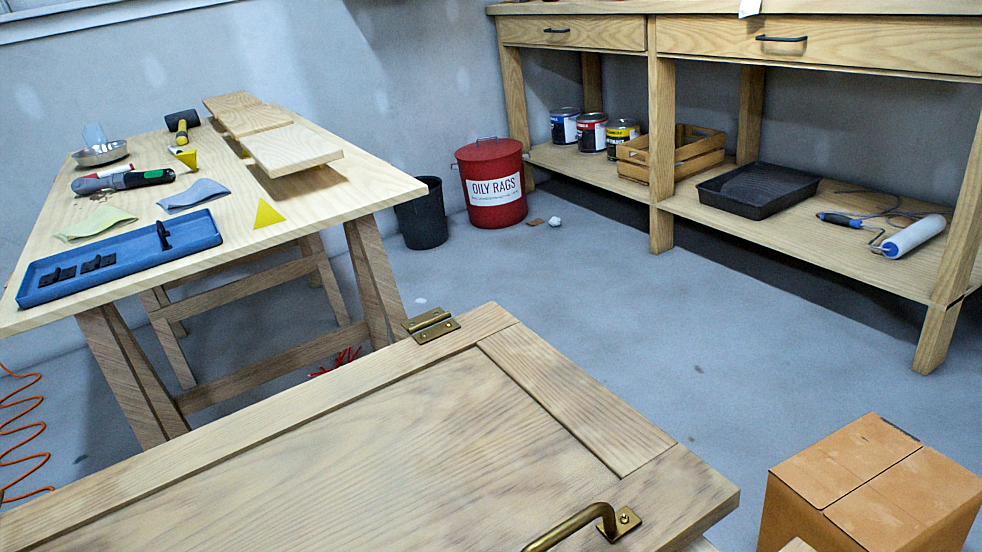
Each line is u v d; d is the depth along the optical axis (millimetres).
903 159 1839
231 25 2099
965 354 1502
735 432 1394
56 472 1623
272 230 967
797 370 1548
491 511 416
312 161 1079
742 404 1471
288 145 1187
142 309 2308
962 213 1247
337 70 2347
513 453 461
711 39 1633
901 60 1233
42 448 1727
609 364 1688
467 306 2088
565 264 2254
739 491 395
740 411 1451
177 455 509
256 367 1458
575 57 2897
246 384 1461
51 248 1061
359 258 1404
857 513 895
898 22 1211
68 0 1865
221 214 1081
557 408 492
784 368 1563
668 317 1848
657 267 2131
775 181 2011
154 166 1512
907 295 1421
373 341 1591
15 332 808
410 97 2545
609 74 2891
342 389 558
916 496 904
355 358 1905
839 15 1310
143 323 2329
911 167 1827
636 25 1857
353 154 1312
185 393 1394
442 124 2670
